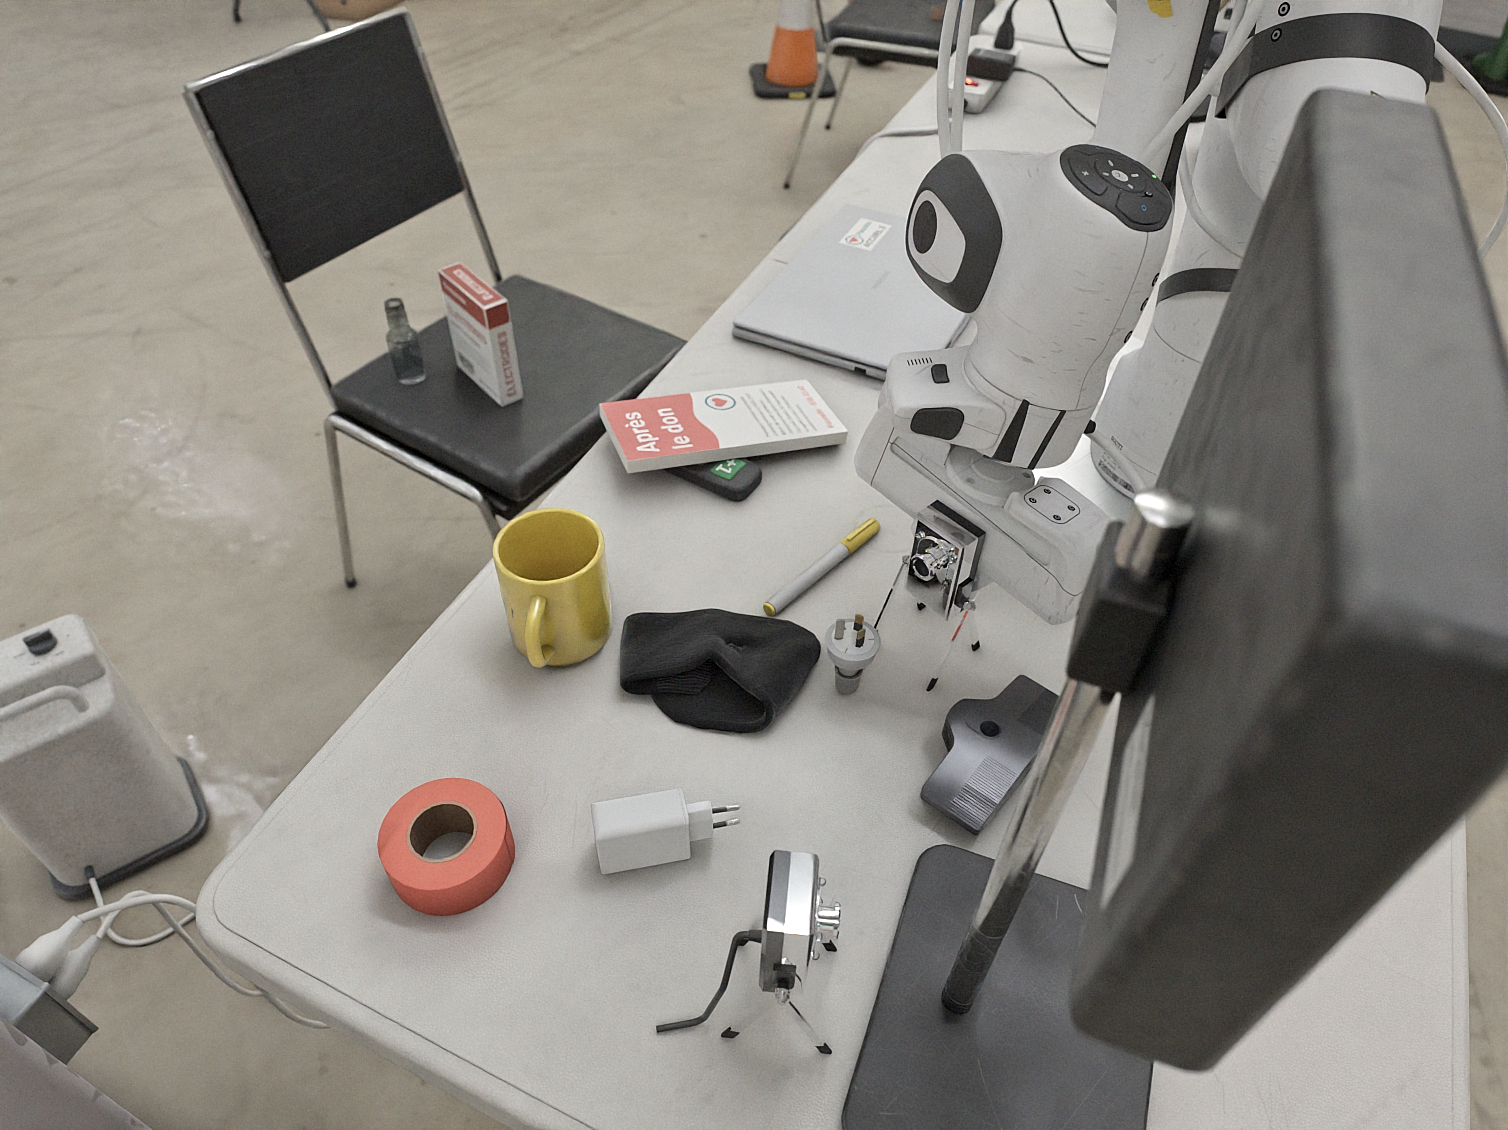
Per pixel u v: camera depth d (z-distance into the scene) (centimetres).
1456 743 17.4
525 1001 60.1
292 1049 127.8
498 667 77.6
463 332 144.5
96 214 281.4
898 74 362.2
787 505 90.9
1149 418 86.5
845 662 72.4
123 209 283.5
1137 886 25.5
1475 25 387.4
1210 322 78.3
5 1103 60.5
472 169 302.5
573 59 366.9
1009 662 78.9
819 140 320.8
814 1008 60.2
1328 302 23.6
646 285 257.6
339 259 264.7
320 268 261.4
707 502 91.0
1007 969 61.0
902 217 124.8
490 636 79.7
